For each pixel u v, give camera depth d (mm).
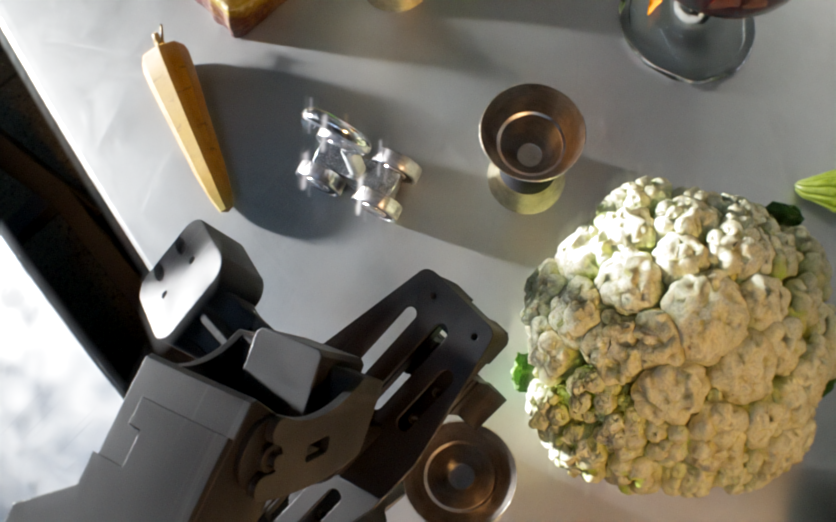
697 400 419
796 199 565
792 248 446
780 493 524
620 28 598
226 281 386
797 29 591
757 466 437
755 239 439
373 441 386
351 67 604
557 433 465
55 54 623
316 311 569
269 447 285
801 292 441
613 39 597
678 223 447
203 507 269
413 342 387
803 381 427
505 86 594
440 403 378
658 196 471
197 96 583
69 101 613
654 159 577
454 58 600
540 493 536
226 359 343
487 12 607
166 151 599
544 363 462
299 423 295
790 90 582
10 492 681
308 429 302
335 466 327
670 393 421
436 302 387
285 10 617
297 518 392
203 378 288
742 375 419
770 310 426
